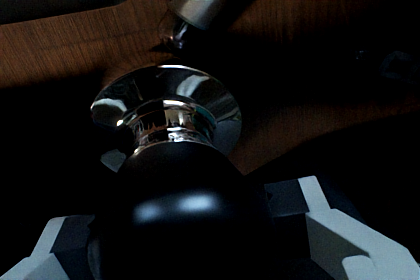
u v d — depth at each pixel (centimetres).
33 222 16.3
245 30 14.9
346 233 9.2
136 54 14.4
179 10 12.7
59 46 14.1
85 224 11.4
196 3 12.5
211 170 9.9
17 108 15.3
